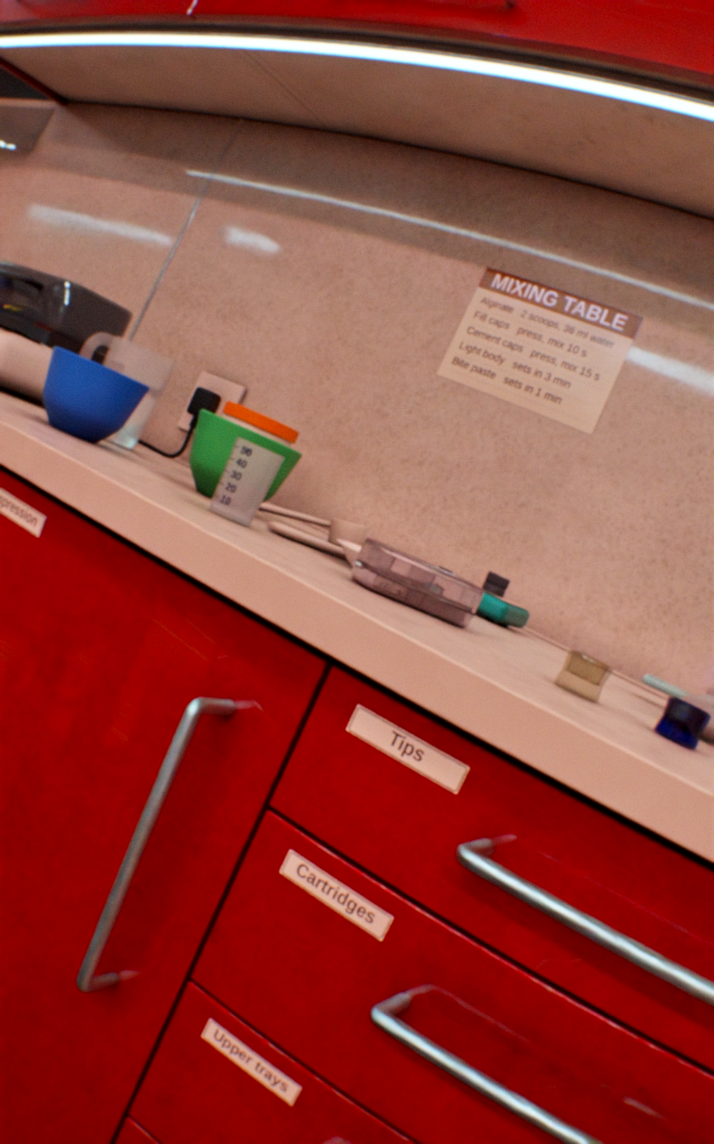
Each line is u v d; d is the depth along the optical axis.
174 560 0.612
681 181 0.976
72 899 0.631
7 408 0.871
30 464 0.692
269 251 1.319
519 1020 0.479
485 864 0.465
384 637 0.537
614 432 1.055
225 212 1.372
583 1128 0.450
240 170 1.374
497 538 1.101
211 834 0.584
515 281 1.136
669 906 0.454
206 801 0.589
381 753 0.540
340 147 1.293
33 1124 0.625
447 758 0.521
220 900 0.577
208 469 0.879
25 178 1.632
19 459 0.699
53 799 0.650
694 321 1.027
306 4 0.931
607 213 1.093
